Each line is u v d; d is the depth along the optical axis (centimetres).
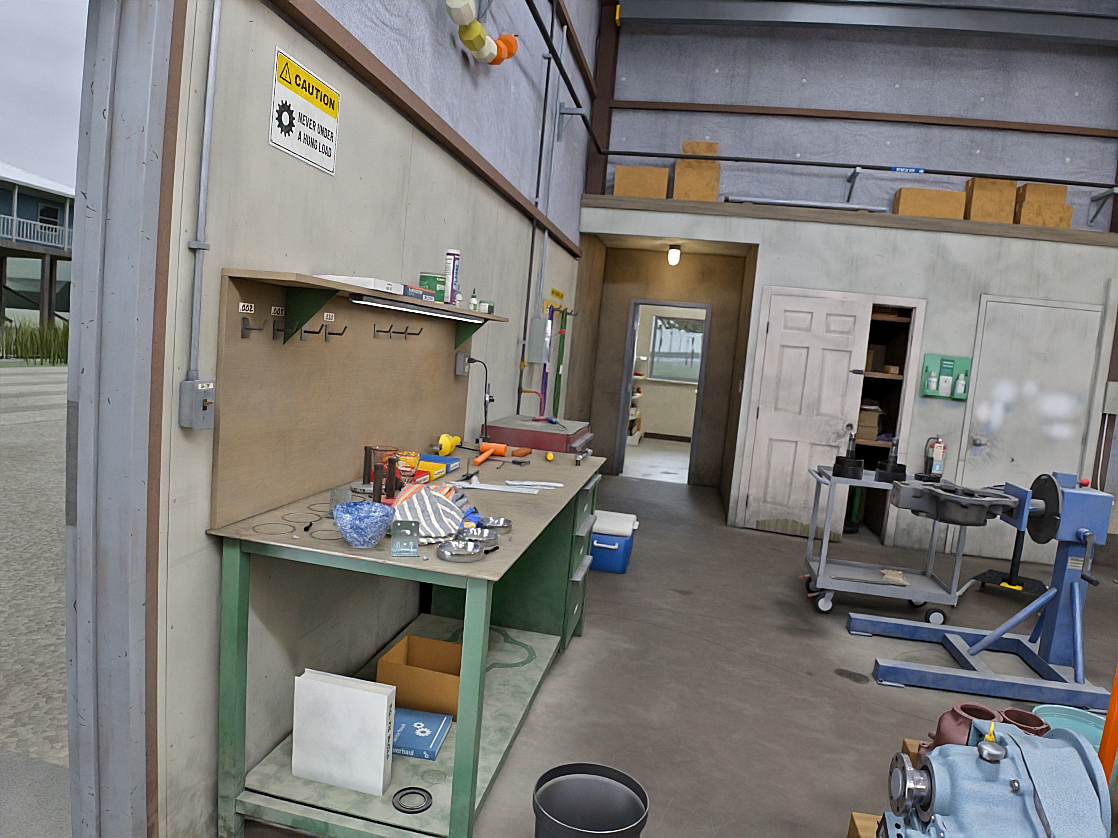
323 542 173.6
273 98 180.2
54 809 192.3
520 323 463.5
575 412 726.6
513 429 376.9
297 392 205.6
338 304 223.5
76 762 155.3
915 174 602.6
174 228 151.8
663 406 1236.4
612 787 181.8
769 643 369.5
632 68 640.0
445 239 314.3
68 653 153.0
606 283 820.5
